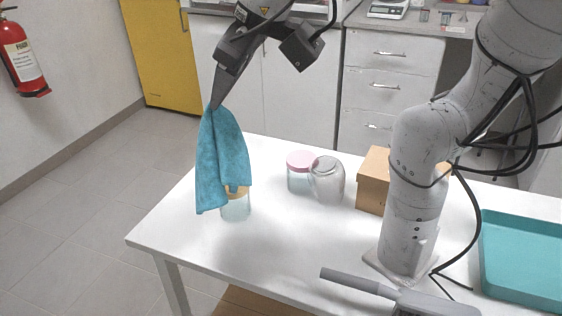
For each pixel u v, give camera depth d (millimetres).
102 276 1768
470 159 2424
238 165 638
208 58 2369
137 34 2668
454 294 683
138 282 1736
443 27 1767
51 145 2410
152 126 2859
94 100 2646
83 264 1827
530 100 406
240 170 641
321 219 843
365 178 799
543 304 641
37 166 2340
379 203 825
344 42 2058
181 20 2401
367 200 836
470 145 512
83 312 1620
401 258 678
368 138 2228
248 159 677
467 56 2339
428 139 520
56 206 2166
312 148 1067
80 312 1621
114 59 2732
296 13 2021
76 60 2446
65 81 2405
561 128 1781
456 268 728
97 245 1922
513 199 879
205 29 2258
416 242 647
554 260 733
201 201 653
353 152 2327
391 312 658
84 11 2423
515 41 380
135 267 1806
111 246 1914
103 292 1698
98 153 2589
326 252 768
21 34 1918
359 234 804
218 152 629
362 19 1904
